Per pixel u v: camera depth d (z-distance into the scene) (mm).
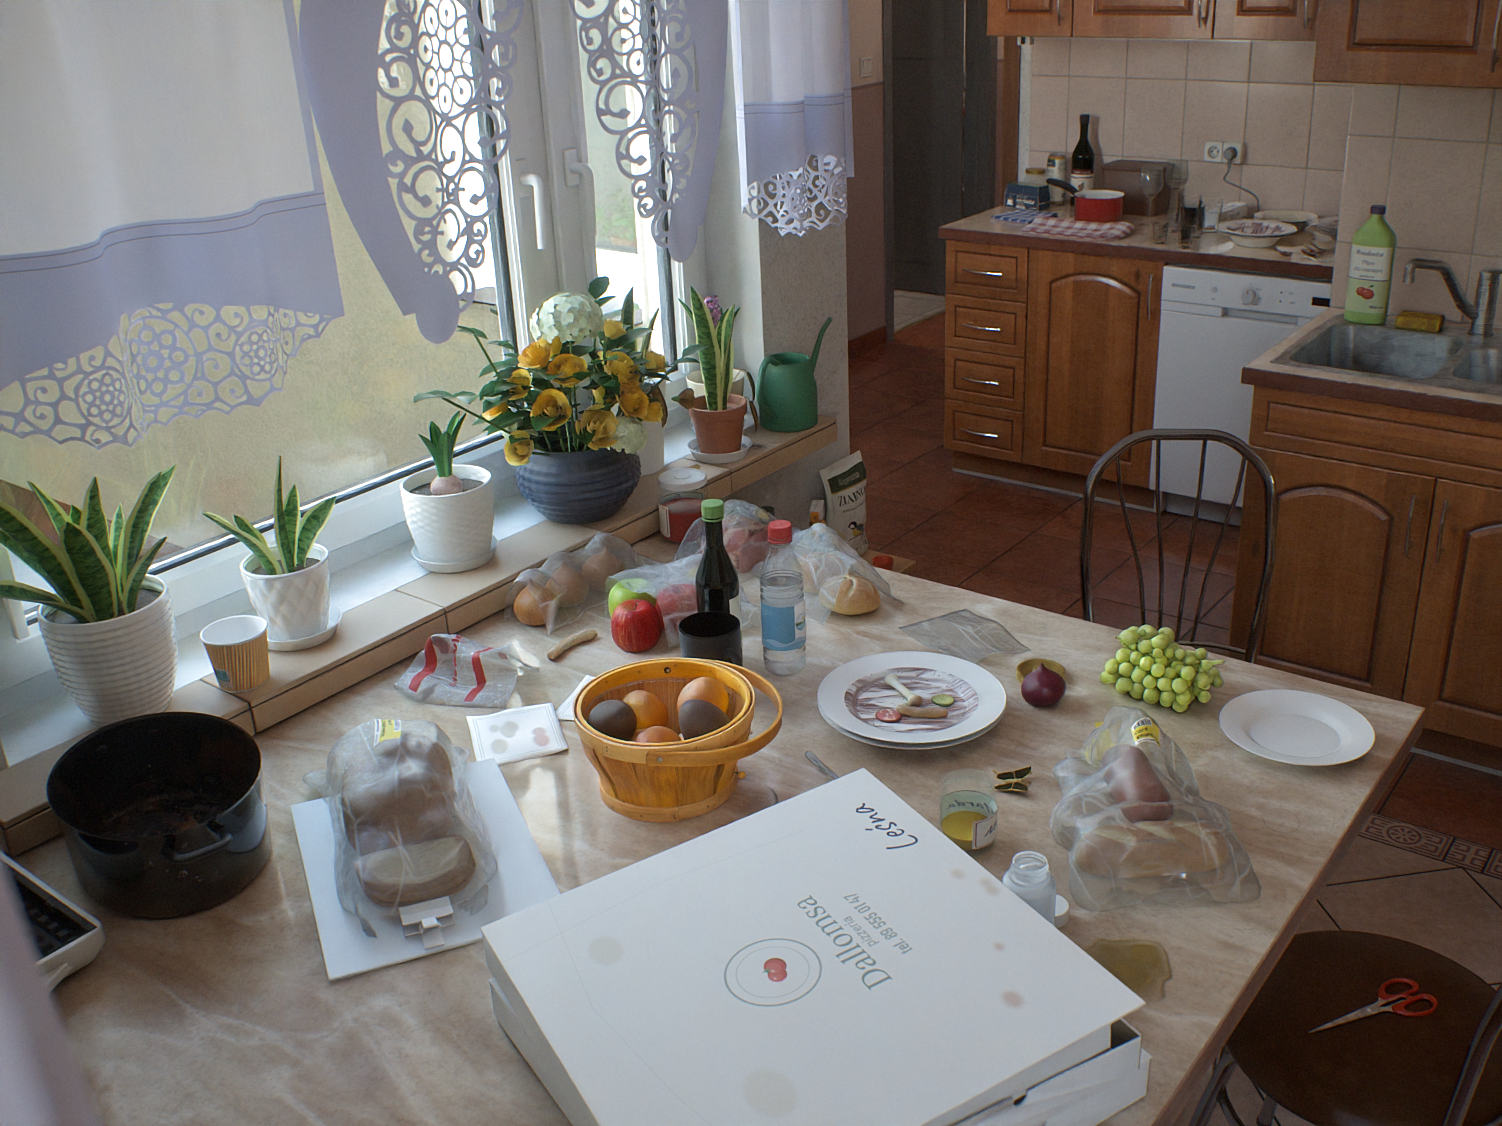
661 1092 1189
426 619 2159
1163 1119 1274
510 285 2488
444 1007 1442
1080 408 4573
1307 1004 1863
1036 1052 1181
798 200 2608
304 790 1828
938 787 1770
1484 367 3158
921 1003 1247
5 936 244
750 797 1769
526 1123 1295
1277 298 4037
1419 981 1890
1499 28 2809
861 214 6224
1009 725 1897
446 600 2206
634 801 1731
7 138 1522
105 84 1649
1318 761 1747
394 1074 1358
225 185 1719
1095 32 4371
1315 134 4383
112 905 1596
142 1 1619
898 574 2350
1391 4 2915
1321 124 4362
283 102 1815
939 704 1922
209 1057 1388
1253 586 3279
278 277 1867
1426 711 3127
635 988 1305
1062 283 4461
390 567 2332
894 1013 1240
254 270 1776
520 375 2345
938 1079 1167
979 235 4556
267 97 1803
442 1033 1408
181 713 1786
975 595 2264
